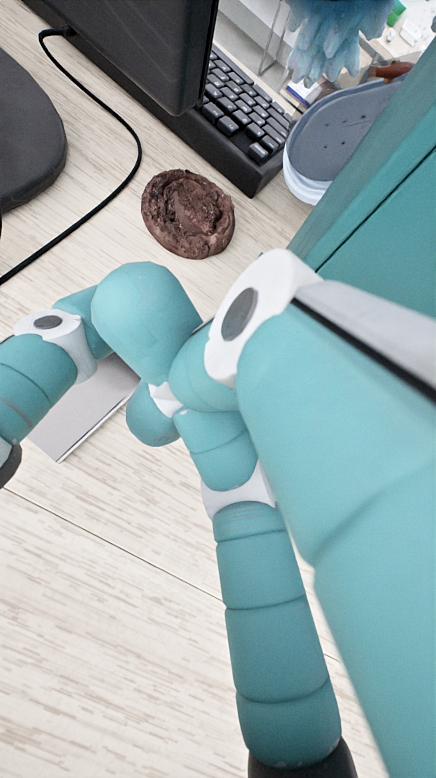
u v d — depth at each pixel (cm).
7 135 18.6
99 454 16.5
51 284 18.3
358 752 16.9
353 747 16.9
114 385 17.2
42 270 18.3
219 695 15.4
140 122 24.5
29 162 18.6
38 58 22.7
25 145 18.9
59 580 14.4
